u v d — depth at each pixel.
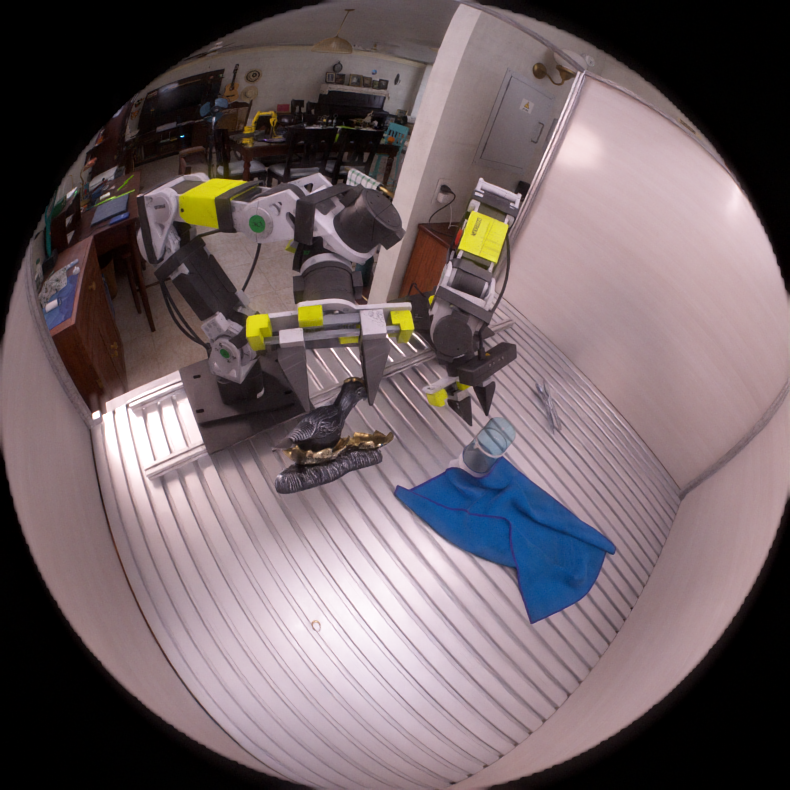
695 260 0.529
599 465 0.721
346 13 1.493
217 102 2.354
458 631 0.439
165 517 0.430
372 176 3.268
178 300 1.849
